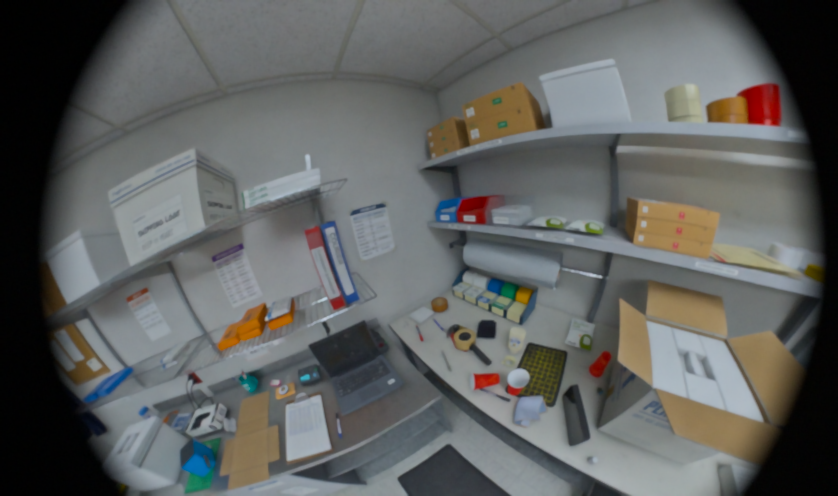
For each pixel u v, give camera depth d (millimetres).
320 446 269
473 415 846
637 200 254
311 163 637
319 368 651
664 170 205
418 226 1095
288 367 626
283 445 218
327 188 720
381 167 875
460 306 1091
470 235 1260
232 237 435
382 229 948
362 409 468
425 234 1138
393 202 962
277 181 366
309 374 578
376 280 973
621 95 151
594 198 525
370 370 665
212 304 358
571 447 181
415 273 1138
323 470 287
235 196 415
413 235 1083
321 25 187
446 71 690
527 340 697
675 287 187
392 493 362
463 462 572
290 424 314
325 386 557
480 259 915
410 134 935
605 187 462
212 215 239
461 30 346
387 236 974
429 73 701
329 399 492
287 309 463
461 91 821
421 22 295
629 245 284
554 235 501
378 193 897
